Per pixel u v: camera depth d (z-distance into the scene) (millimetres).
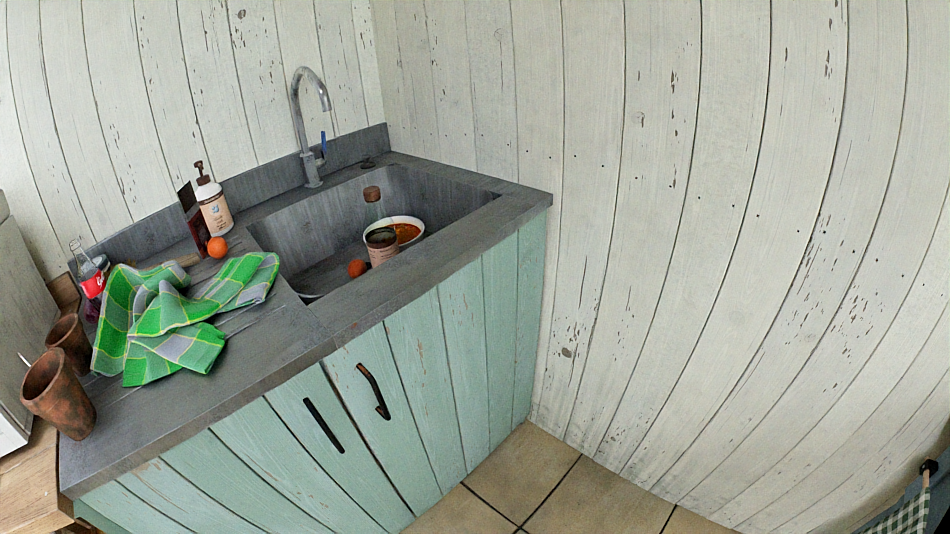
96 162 501
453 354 644
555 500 876
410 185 955
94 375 322
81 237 503
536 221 713
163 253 649
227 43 655
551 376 962
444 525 844
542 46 590
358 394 495
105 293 391
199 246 596
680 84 440
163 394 319
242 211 800
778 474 446
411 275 518
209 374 358
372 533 665
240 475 366
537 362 984
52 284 437
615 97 533
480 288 639
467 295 616
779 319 422
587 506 833
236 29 657
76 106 426
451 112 836
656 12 415
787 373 421
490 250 625
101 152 506
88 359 326
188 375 353
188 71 610
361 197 928
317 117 896
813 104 287
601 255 686
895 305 220
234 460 356
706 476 630
